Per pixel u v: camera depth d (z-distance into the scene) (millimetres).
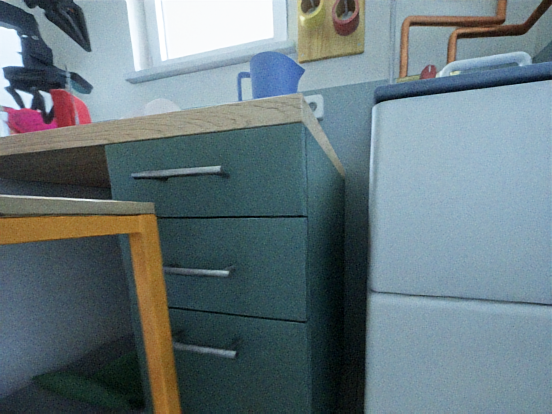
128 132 392
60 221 204
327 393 591
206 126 355
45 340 868
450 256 352
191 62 933
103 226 240
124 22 1020
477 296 352
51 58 533
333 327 673
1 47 819
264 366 403
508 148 313
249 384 417
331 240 597
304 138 334
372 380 417
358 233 921
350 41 802
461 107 318
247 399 424
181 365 451
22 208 180
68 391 698
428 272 364
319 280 457
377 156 357
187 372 450
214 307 408
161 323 314
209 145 359
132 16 1026
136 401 689
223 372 428
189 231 395
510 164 315
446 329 369
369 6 786
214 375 434
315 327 431
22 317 809
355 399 822
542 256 323
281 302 374
